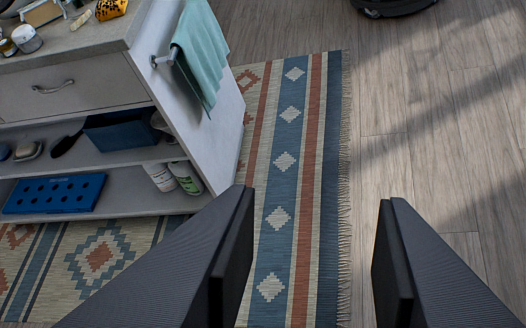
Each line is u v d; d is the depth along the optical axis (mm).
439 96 1965
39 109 1486
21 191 2194
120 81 1343
